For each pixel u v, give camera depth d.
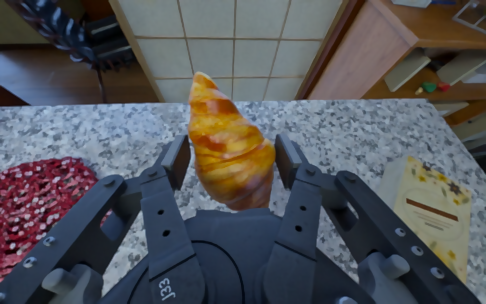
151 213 0.057
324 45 0.782
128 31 0.641
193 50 0.753
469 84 0.767
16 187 0.228
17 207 0.230
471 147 1.322
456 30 0.482
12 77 1.378
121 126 0.307
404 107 0.388
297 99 1.112
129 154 0.283
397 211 0.234
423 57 0.575
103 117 0.312
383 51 0.544
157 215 0.057
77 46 1.136
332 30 0.723
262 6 0.629
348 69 0.697
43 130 0.290
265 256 0.052
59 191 0.231
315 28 0.723
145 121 0.316
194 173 0.277
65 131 0.293
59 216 0.217
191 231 0.058
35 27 0.942
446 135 0.359
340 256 0.238
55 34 0.892
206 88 0.108
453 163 0.327
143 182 0.076
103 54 1.074
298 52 0.818
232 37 0.711
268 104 0.359
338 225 0.082
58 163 0.250
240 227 0.060
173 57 0.772
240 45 0.756
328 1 0.636
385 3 0.525
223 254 0.052
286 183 0.101
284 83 0.990
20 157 0.265
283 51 0.805
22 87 1.339
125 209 0.080
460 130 1.135
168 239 0.050
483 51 0.627
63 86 1.376
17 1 0.745
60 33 1.011
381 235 0.059
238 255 0.052
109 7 1.735
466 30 0.489
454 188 0.256
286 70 0.907
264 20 0.674
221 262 0.050
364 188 0.076
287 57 0.837
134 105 0.330
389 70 0.535
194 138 0.110
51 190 0.244
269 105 0.358
